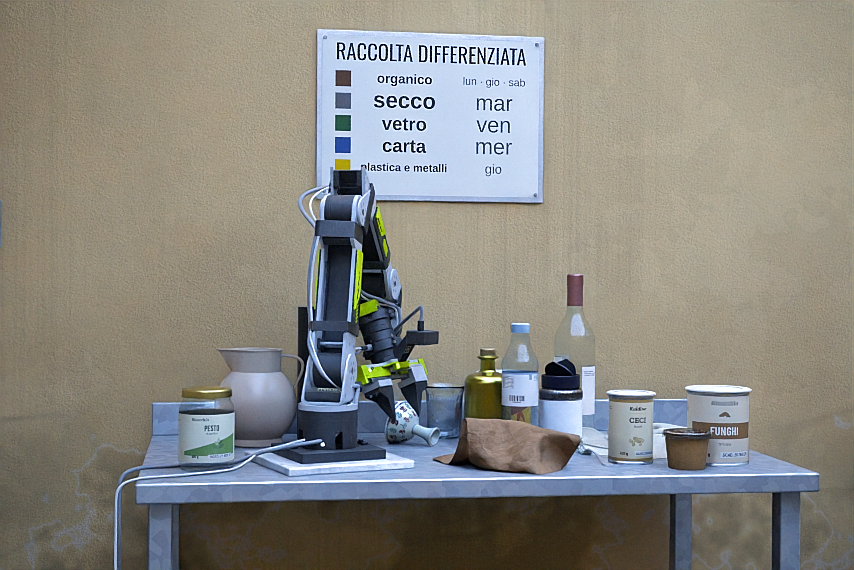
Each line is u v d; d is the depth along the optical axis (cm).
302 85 254.3
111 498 250.0
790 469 212.6
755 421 269.7
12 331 246.7
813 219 270.9
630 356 265.4
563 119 262.4
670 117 265.8
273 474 202.4
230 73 252.2
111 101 248.8
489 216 260.4
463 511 260.6
